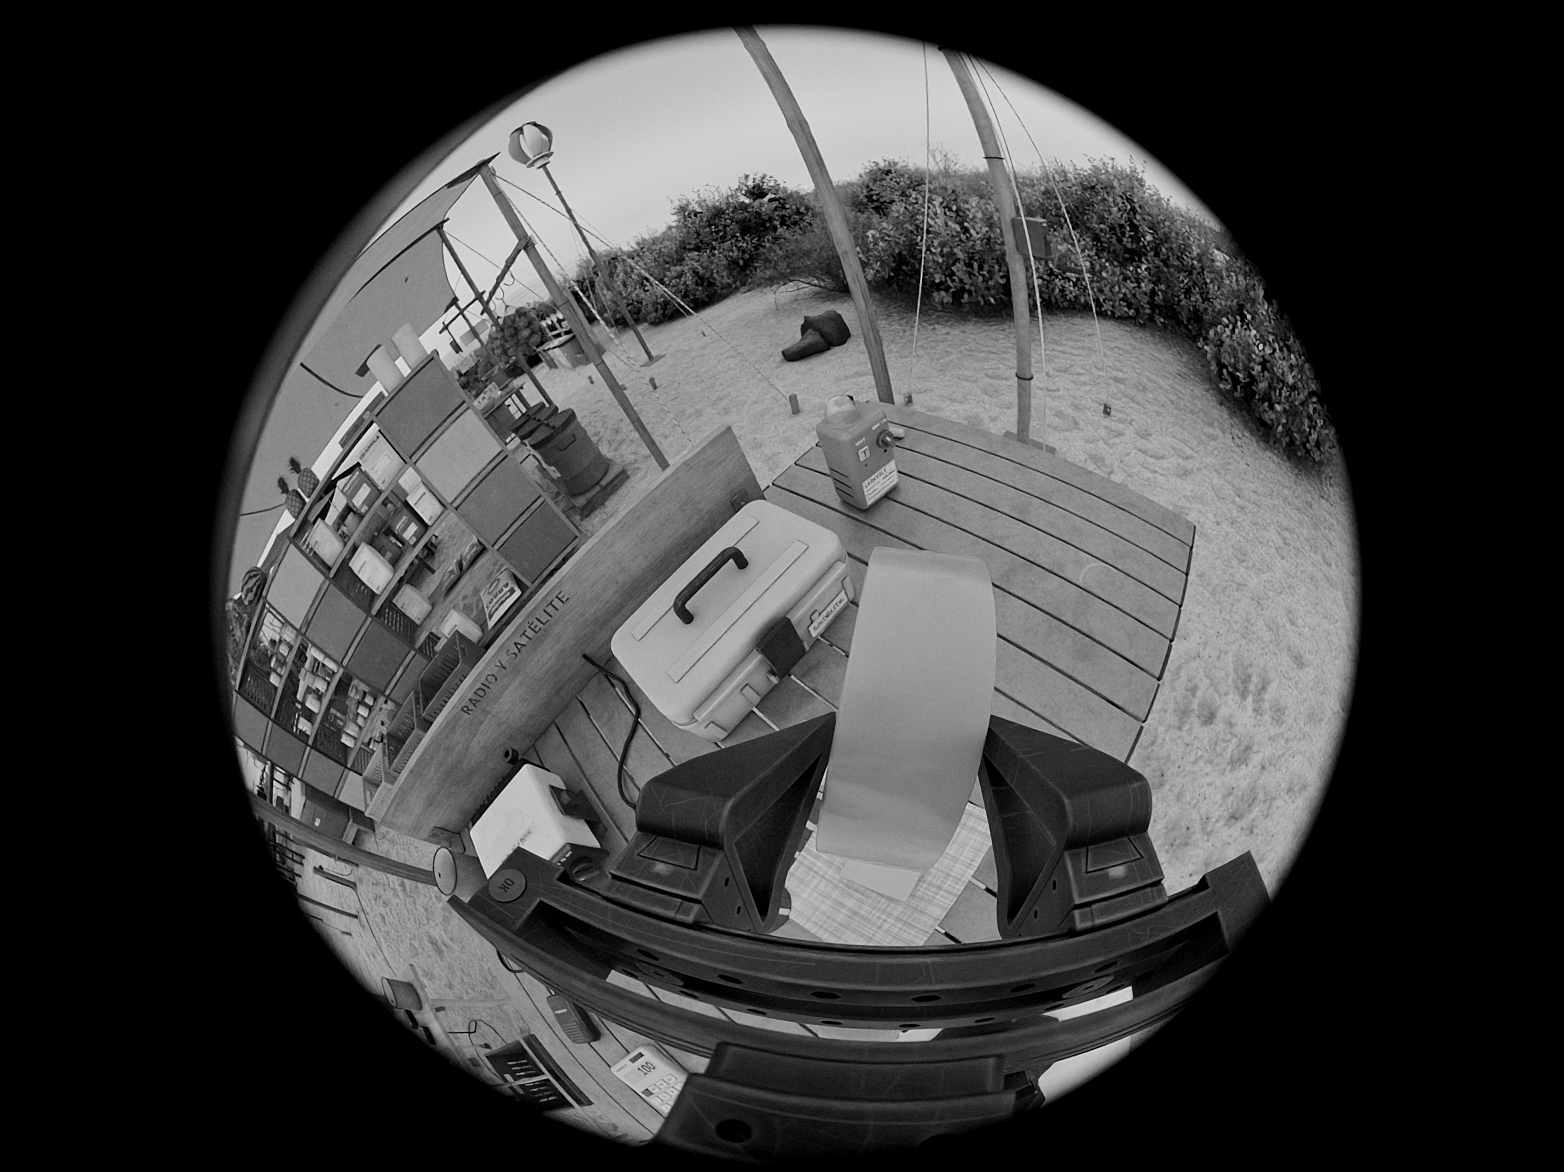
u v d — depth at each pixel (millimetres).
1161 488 1244
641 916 53
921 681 109
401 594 1530
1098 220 1596
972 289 2132
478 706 486
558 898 54
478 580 2509
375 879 1252
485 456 1518
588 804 488
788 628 440
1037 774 68
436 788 460
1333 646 466
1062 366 1896
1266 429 1090
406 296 1632
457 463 1427
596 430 3215
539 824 396
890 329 2695
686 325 4551
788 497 717
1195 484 1179
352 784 1336
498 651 484
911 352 2380
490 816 420
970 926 290
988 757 103
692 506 618
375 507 1180
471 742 493
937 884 329
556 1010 278
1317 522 697
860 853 120
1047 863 55
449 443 1354
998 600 489
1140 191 1013
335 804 1258
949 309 2727
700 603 488
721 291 4776
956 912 305
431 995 726
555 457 2083
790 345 2974
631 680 597
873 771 108
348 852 347
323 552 1032
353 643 1263
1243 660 763
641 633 487
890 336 2613
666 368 3592
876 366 921
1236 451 1145
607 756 534
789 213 5019
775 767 90
